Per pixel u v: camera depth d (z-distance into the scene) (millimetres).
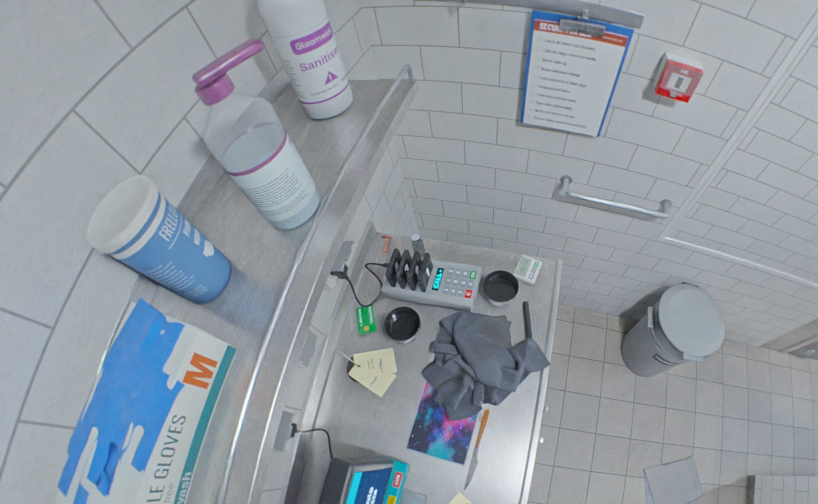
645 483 1640
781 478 1379
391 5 603
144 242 233
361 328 945
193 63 306
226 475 254
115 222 215
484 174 1127
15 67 135
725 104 667
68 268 233
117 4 190
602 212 1185
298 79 380
